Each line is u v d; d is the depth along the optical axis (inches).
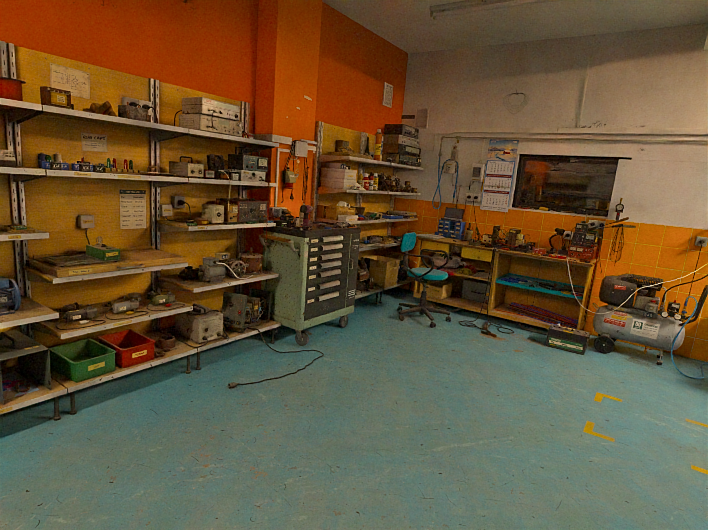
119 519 68.58
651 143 166.31
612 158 176.32
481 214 206.13
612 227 166.96
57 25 96.75
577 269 183.62
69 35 98.94
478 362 143.13
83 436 88.29
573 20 160.56
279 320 145.50
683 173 158.84
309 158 159.15
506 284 182.85
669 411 119.95
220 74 132.59
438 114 212.49
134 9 109.23
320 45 165.61
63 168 92.18
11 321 83.46
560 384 131.49
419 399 115.07
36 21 93.57
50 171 86.30
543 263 190.96
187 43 122.21
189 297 136.44
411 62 217.16
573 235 174.10
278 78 140.26
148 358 107.89
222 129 120.09
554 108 183.59
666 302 166.13
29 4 92.08
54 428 90.10
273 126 142.21
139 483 76.63
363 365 133.41
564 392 126.31
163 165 121.56
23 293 99.05
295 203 157.39
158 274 125.63
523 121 191.07
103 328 98.19
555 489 84.08
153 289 125.20
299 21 143.18
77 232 106.57
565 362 149.40
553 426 107.10
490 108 198.31
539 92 186.10
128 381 111.88
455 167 209.29
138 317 104.92
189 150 127.26
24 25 92.03
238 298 129.55
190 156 127.87
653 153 166.33
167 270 128.47
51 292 104.28
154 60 115.57
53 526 66.27
